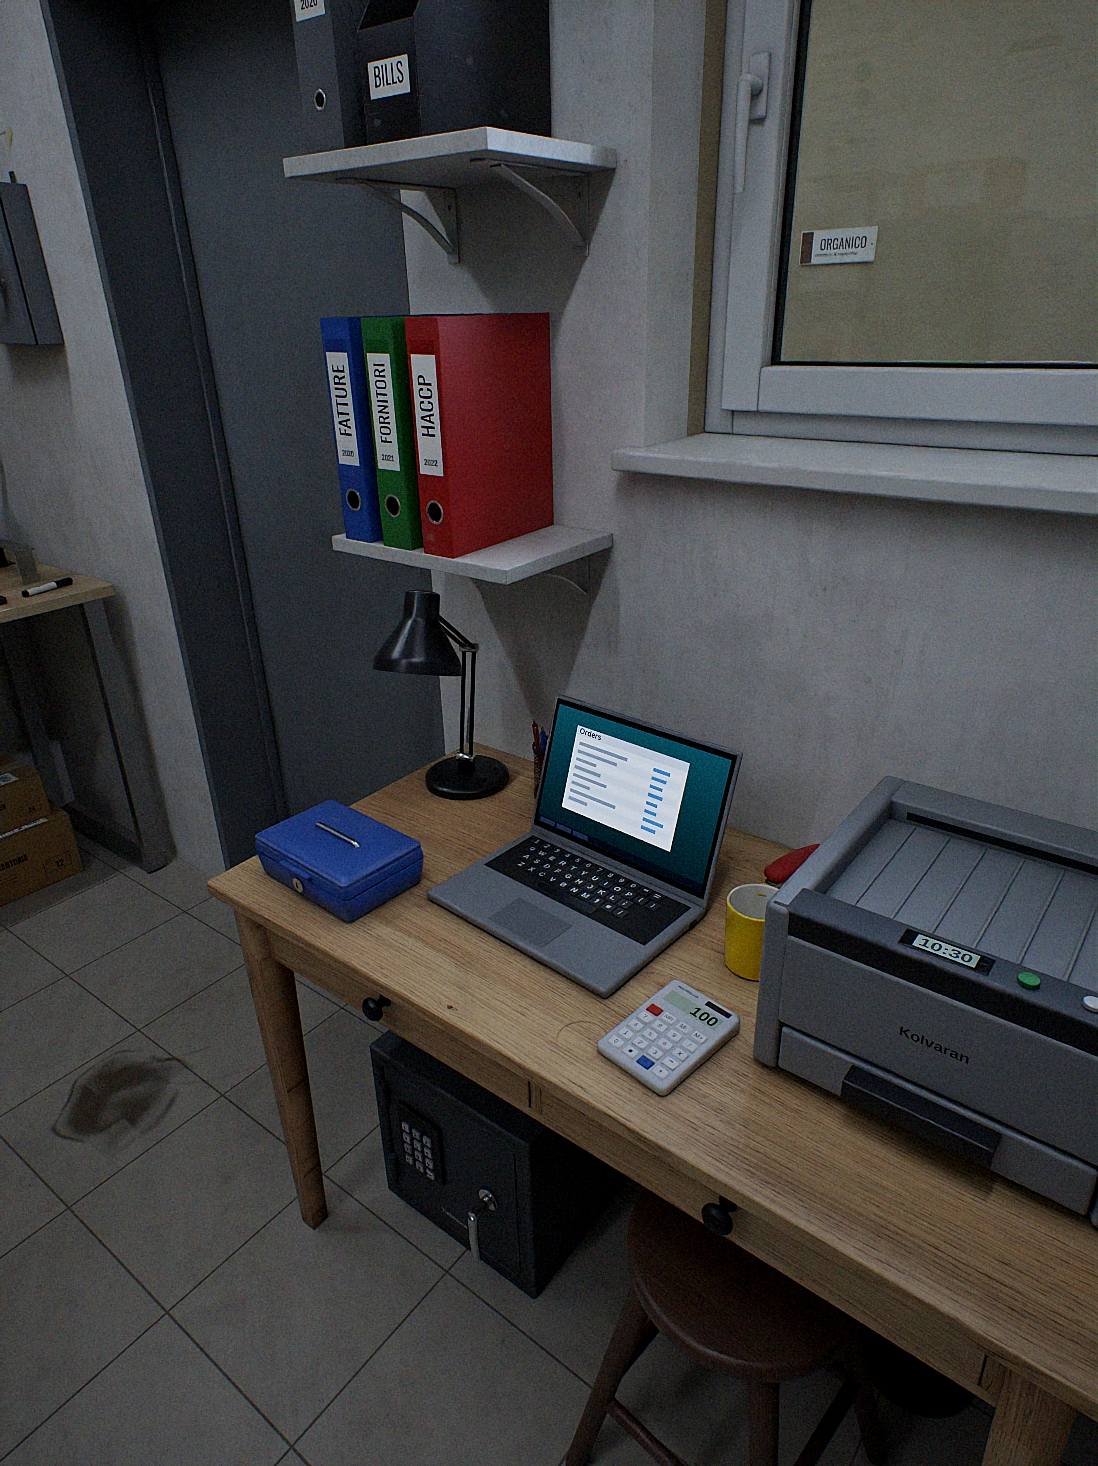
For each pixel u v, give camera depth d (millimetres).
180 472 2249
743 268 1328
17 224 2080
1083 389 1131
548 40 1219
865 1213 868
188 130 2002
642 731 1326
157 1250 1672
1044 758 1161
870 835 1092
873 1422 1303
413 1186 1702
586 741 1392
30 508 2630
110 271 2016
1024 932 935
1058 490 1010
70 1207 1757
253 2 1774
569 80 1232
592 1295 1575
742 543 1310
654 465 1302
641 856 1335
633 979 1167
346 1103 1960
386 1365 1483
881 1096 906
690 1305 1100
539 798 1456
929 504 1138
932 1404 1385
